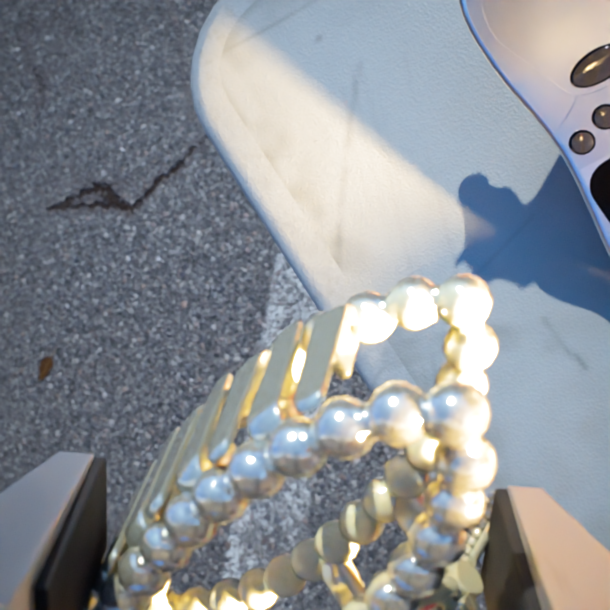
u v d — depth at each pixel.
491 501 0.158
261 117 0.446
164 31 1.407
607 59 0.305
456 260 0.396
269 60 0.447
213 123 0.458
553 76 0.312
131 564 0.134
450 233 0.398
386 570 0.131
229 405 0.131
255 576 0.171
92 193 1.436
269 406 0.120
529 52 0.310
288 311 1.266
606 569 0.127
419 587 0.123
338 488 1.208
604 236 0.333
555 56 0.309
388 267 0.409
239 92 0.453
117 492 1.358
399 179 0.411
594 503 0.362
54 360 1.435
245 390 0.130
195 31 1.382
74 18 1.488
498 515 0.145
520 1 0.303
